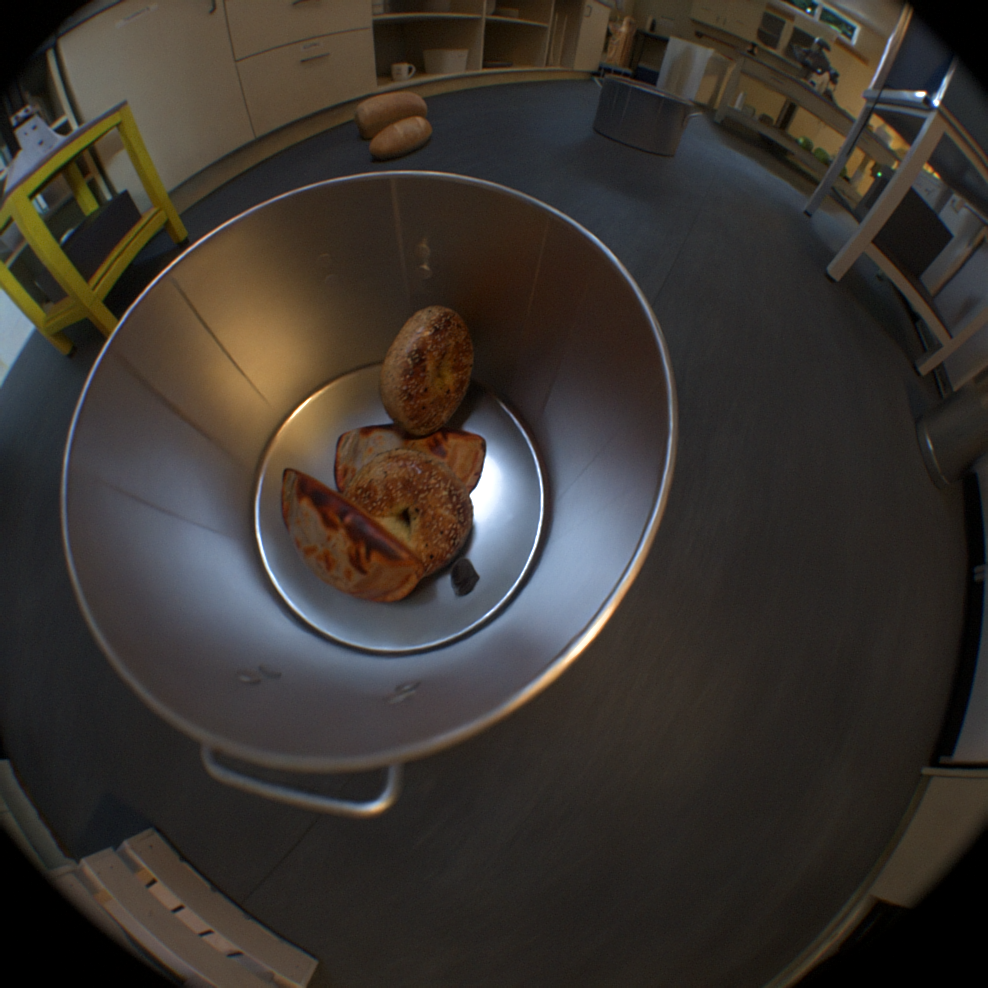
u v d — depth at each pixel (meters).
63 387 0.403
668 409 0.136
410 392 0.295
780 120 1.829
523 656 0.130
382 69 1.145
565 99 1.251
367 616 0.323
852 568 0.367
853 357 0.572
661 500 0.120
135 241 0.404
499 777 0.267
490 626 0.294
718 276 0.595
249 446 0.345
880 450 0.467
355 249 0.274
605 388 0.219
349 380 0.426
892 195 0.342
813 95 0.961
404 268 0.301
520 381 0.368
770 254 0.696
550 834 0.236
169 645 0.120
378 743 0.092
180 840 0.143
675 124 0.784
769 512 0.396
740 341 0.519
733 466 0.419
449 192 0.220
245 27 0.280
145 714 0.227
